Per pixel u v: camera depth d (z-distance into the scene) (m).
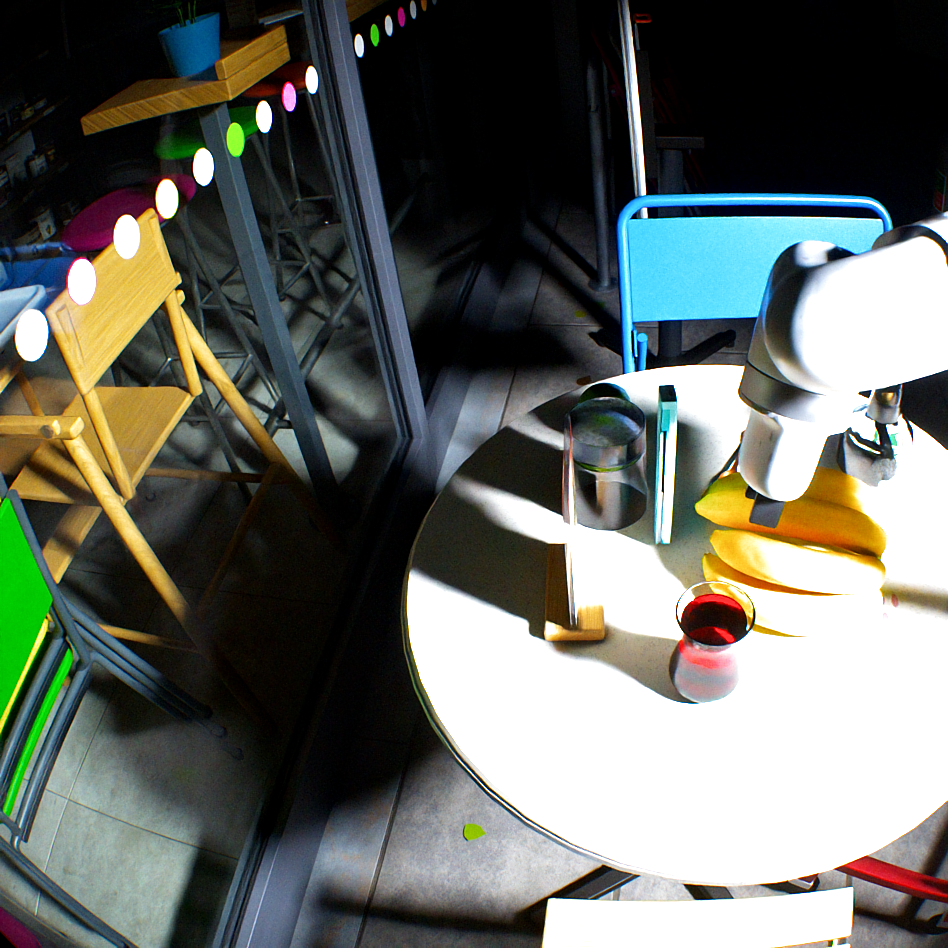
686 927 0.696
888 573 0.668
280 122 4.352
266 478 1.519
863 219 1.060
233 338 2.525
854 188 2.950
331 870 1.233
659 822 0.534
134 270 1.106
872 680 0.592
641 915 0.714
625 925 0.708
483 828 1.276
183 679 1.558
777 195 1.058
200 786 1.368
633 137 1.375
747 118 3.621
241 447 2.100
